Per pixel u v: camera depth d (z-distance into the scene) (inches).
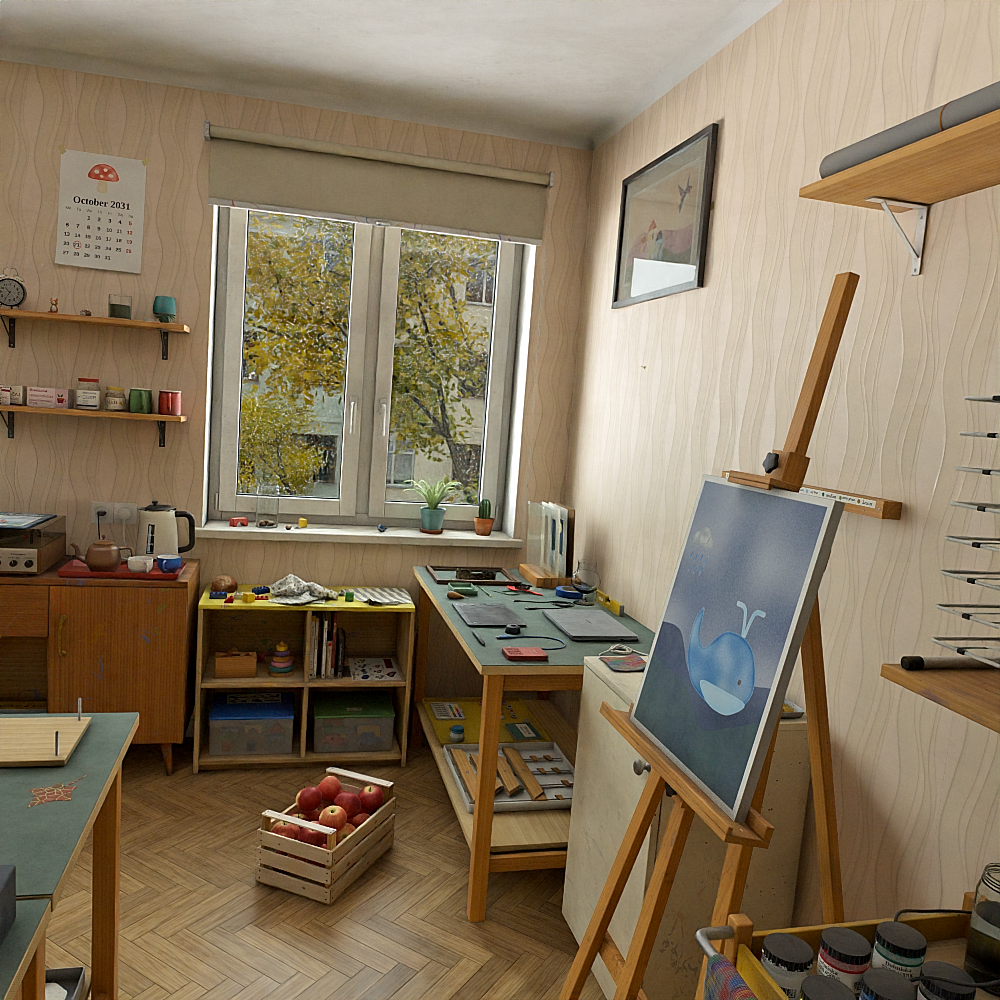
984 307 57.94
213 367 135.81
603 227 132.05
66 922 86.03
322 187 128.14
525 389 140.78
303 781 121.82
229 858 100.32
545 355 140.86
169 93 121.99
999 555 55.80
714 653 55.00
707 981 41.44
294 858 94.39
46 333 122.18
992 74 58.02
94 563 113.84
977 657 39.40
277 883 94.80
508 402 148.44
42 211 119.99
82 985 65.91
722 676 53.45
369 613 138.45
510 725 127.16
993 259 57.35
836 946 42.69
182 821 107.96
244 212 133.07
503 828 97.06
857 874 67.89
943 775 59.60
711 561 58.32
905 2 66.89
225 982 79.21
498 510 150.58
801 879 75.07
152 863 97.96
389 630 139.64
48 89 118.16
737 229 91.46
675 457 103.77
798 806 73.49
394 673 131.08
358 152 127.33
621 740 76.98
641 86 114.02
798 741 72.60
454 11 96.18
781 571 50.40
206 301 126.93
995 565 56.09
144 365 125.98
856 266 71.58
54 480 125.01
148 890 92.66
